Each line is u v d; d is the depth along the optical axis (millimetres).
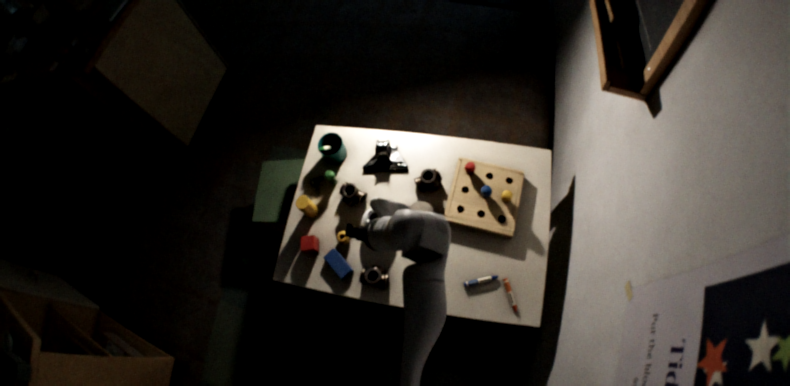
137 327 1607
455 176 1060
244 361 1470
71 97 1445
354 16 2126
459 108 1760
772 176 232
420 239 564
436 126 1742
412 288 542
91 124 1834
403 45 1967
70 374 828
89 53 1089
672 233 450
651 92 568
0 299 774
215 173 1858
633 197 624
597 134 908
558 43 1592
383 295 1002
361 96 1876
